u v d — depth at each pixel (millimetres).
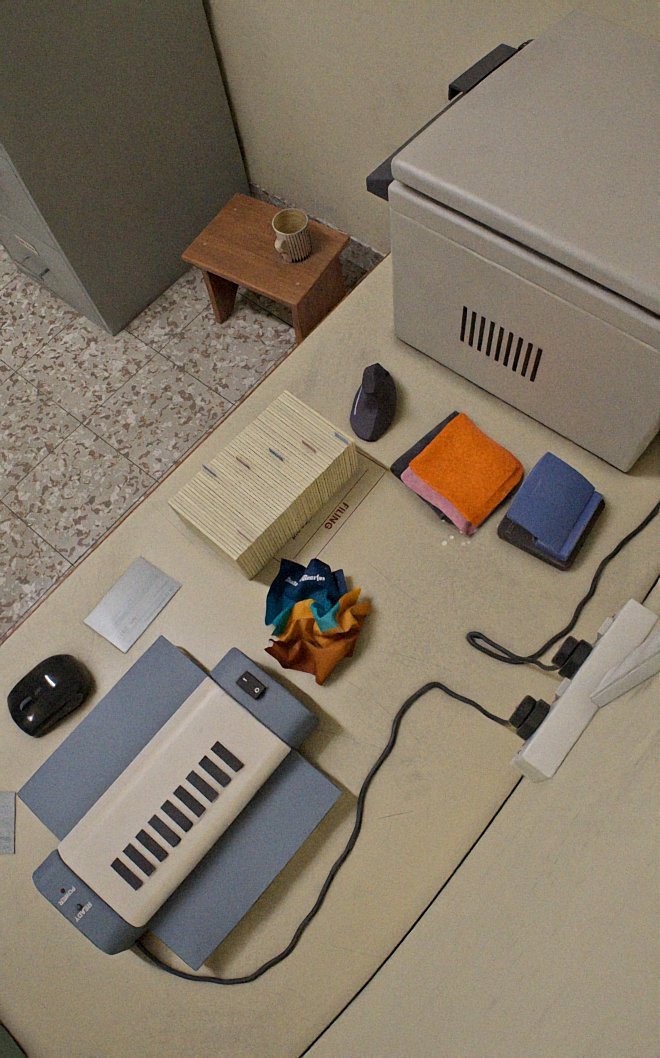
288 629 907
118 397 2006
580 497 908
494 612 903
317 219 2096
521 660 841
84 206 1743
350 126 1704
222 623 924
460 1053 252
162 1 1529
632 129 787
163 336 2084
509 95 823
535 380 930
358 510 975
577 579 913
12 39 1311
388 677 879
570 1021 185
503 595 912
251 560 906
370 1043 438
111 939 714
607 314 753
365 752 845
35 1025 736
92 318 2092
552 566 923
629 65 842
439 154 786
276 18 1551
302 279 1786
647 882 220
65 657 894
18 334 2130
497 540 943
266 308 2100
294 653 875
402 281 955
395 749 844
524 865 444
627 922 209
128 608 940
